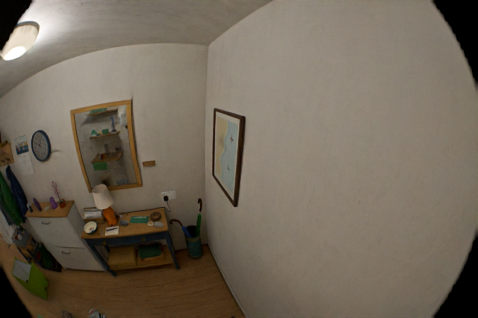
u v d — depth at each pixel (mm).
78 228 1001
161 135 1289
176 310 1083
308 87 405
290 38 411
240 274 1078
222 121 994
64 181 945
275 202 621
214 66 1061
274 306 651
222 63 927
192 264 1700
